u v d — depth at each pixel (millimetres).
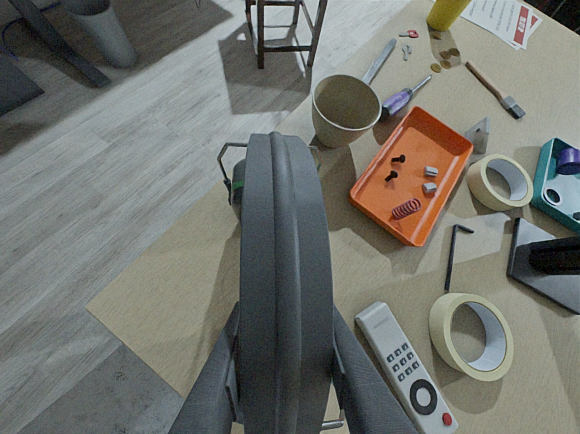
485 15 524
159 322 231
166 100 1175
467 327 279
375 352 242
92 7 1052
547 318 300
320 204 73
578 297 308
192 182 1052
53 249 877
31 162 969
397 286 282
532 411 259
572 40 553
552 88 473
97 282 864
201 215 273
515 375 269
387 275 285
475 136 362
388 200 318
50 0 1248
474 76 445
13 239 867
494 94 437
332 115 339
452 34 481
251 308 60
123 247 917
